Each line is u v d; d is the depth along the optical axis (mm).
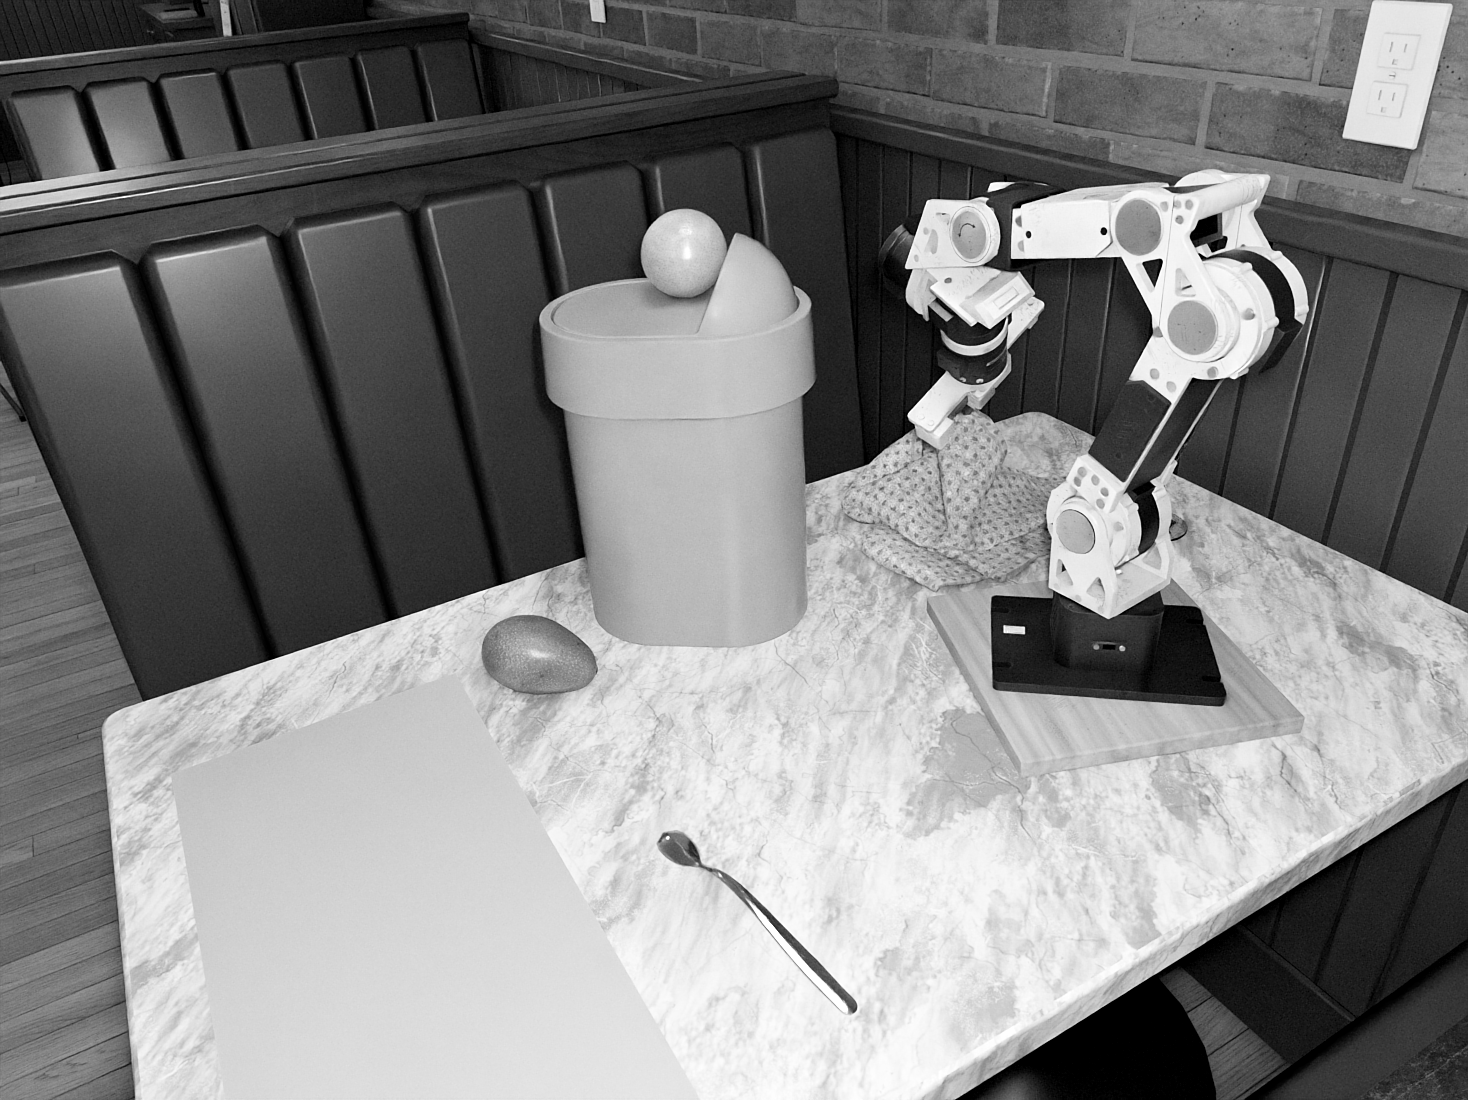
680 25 2032
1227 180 730
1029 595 1011
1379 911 1220
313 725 940
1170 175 1177
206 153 2726
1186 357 721
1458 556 1021
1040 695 889
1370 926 1237
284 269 1313
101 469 1271
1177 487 1202
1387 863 1192
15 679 2311
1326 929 1296
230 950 740
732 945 720
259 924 758
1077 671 898
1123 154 1235
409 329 1389
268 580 1398
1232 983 1457
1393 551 1076
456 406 1463
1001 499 1144
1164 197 694
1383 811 790
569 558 1590
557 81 2601
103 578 1314
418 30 2915
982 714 900
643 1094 634
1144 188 712
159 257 1241
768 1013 675
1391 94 955
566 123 1424
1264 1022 1426
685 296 915
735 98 1522
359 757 900
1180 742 840
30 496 3056
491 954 724
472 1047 666
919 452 1180
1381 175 991
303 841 823
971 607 1001
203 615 1372
